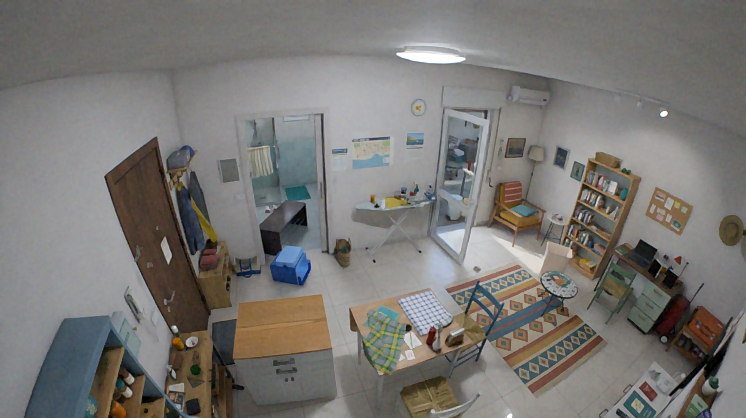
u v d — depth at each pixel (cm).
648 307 265.0
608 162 332.4
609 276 291.6
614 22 34.7
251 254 397.4
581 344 277.2
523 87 400.0
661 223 280.4
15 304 53.2
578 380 236.4
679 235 254.5
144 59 115.4
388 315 240.3
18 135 60.7
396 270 411.6
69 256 93.0
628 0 23.4
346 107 349.3
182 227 276.4
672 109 240.1
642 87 129.4
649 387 159.9
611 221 360.3
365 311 244.6
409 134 394.4
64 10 21.7
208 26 66.6
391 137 388.3
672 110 240.5
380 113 367.4
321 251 448.1
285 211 465.1
